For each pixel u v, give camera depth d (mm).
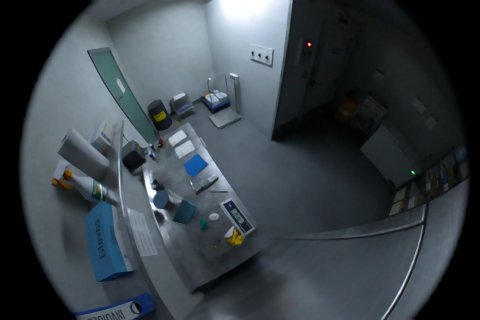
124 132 923
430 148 868
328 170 2034
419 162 1084
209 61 2375
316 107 2283
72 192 219
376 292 72
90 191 231
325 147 2280
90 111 438
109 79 762
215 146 2328
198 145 1199
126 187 657
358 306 76
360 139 2413
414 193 1024
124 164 738
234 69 1964
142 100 2104
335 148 2269
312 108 2214
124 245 236
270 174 2031
